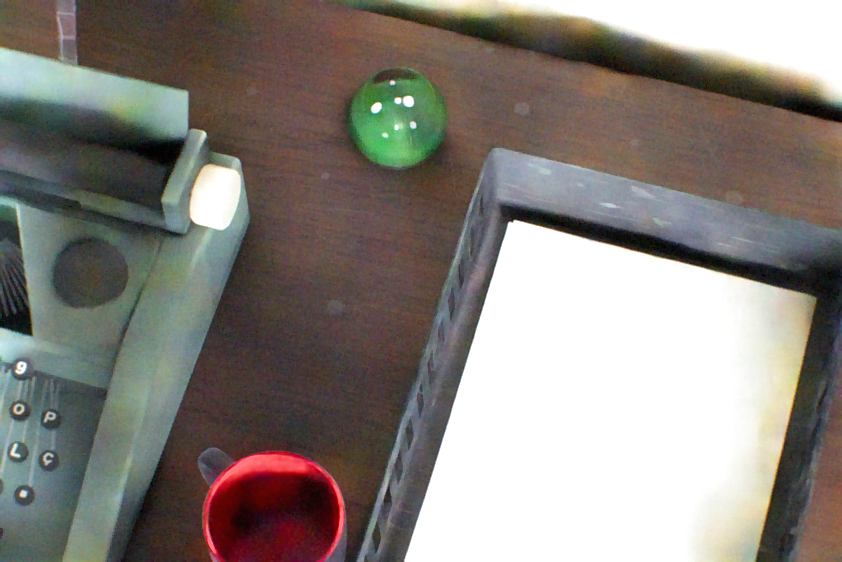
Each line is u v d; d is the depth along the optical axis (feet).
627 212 4.344
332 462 4.170
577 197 4.351
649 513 4.062
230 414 4.225
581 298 4.299
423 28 4.694
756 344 4.242
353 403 4.234
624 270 4.331
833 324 4.275
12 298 4.131
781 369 4.214
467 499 4.081
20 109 4.145
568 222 4.423
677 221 4.318
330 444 4.190
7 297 4.132
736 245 4.330
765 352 4.233
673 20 4.507
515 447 4.135
